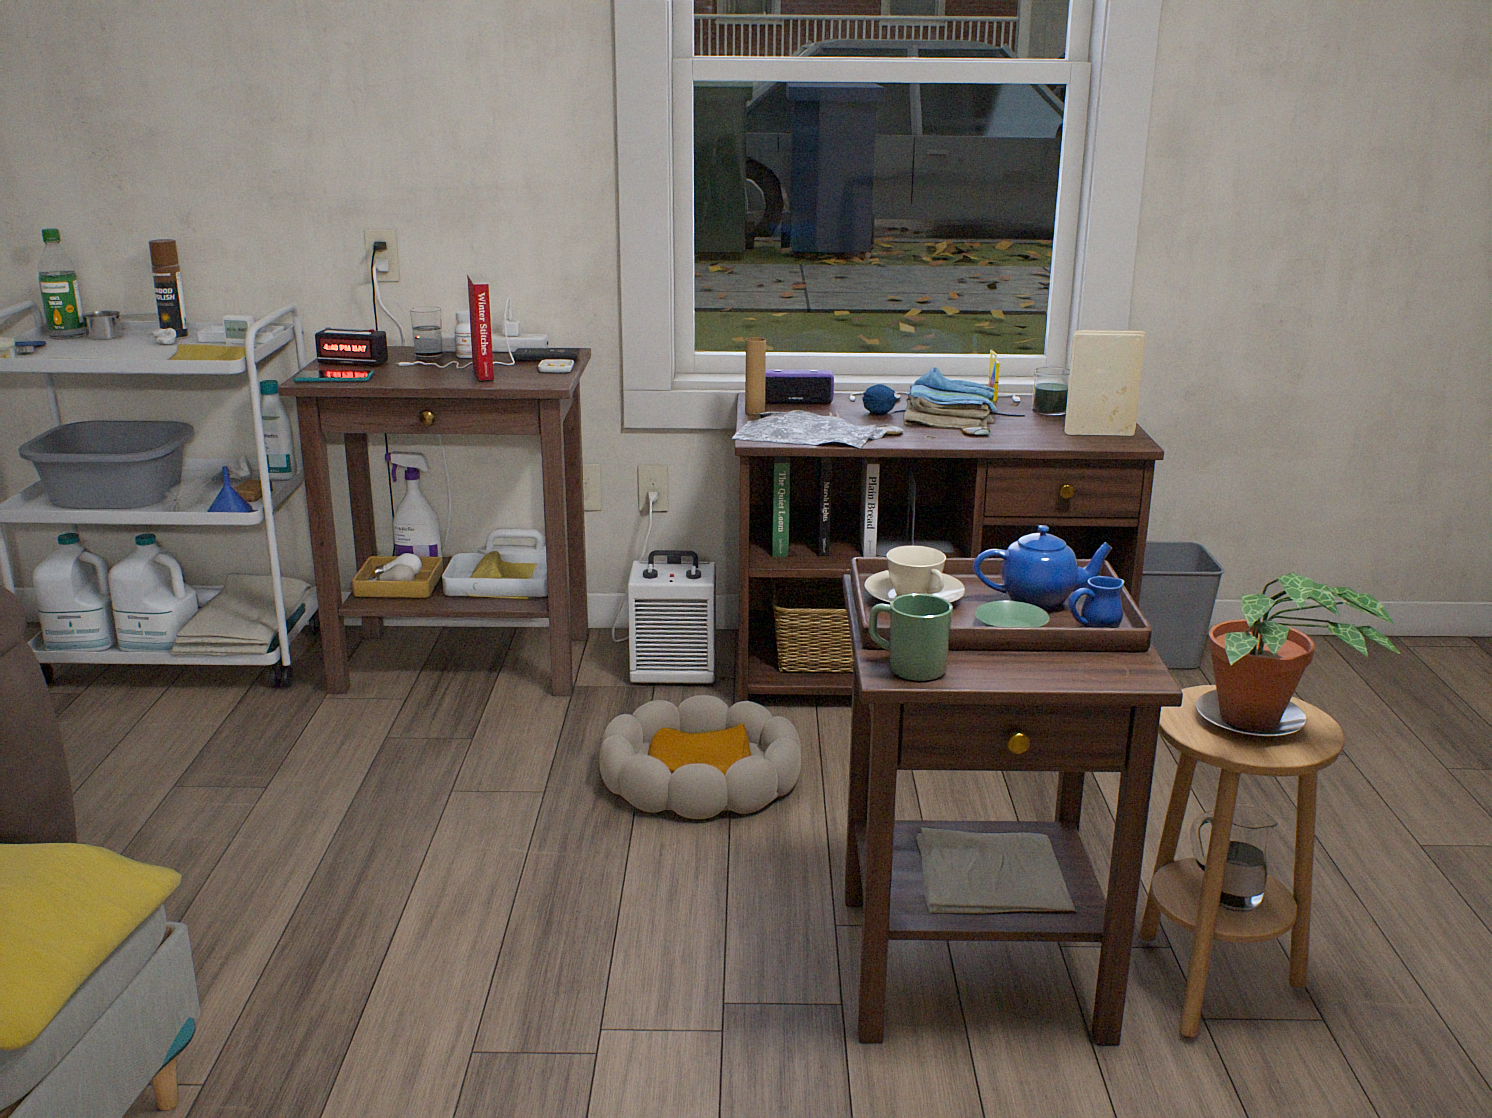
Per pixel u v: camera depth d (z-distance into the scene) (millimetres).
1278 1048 2069
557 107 3077
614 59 3041
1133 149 3083
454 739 2946
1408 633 3489
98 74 3059
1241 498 3381
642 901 2404
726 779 2632
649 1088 1980
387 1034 2082
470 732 2975
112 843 2561
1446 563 3436
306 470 2958
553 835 2598
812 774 2819
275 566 3048
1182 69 3041
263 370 3286
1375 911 2394
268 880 2454
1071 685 1864
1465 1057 2054
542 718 3038
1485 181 3120
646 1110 1940
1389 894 2442
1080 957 2269
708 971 2227
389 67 3050
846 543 3113
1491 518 3395
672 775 2627
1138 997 2176
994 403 3193
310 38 3030
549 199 3146
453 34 3026
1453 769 2860
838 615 3052
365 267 3201
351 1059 2031
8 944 1576
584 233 3171
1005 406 3169
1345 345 3250
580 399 3306
